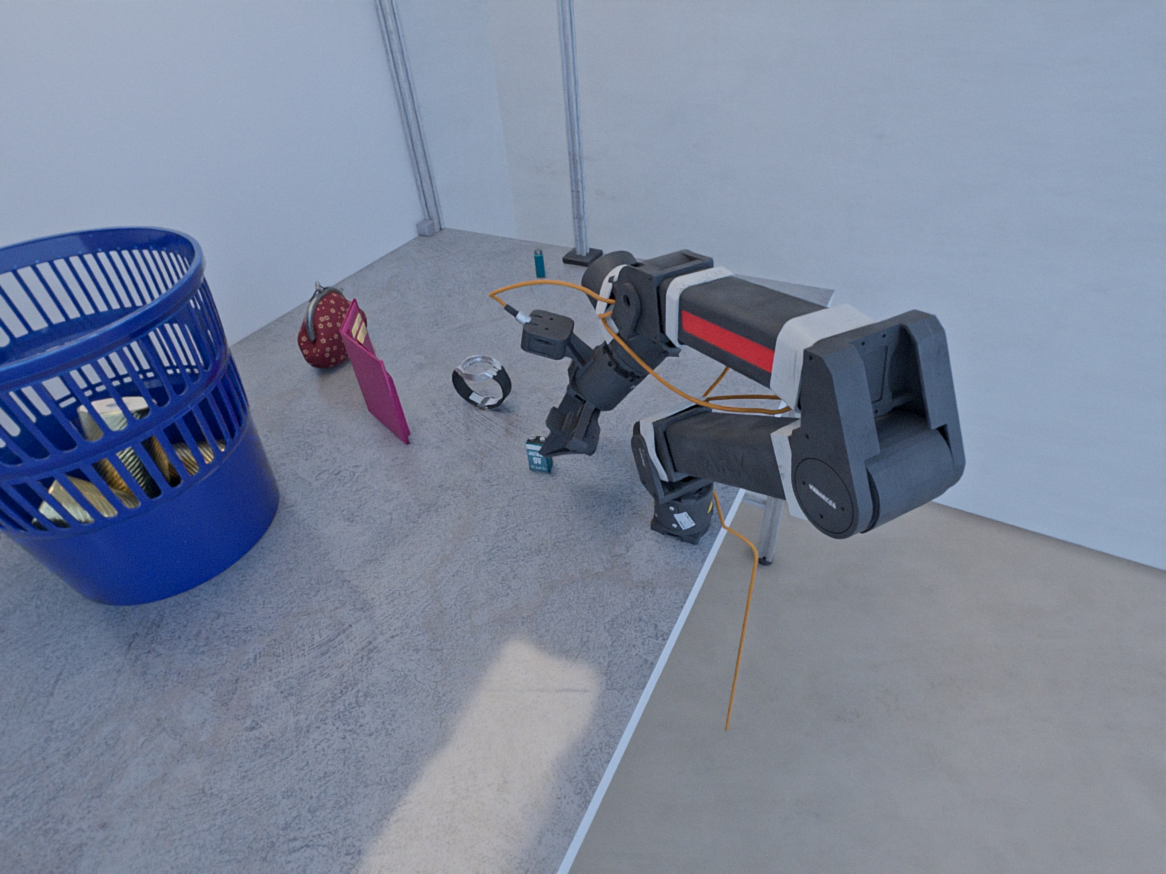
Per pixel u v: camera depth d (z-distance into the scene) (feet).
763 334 1.321
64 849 1.569
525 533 2.264
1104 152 3.444
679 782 3.748
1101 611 4.425
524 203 5.625
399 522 2.347
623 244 5.356
